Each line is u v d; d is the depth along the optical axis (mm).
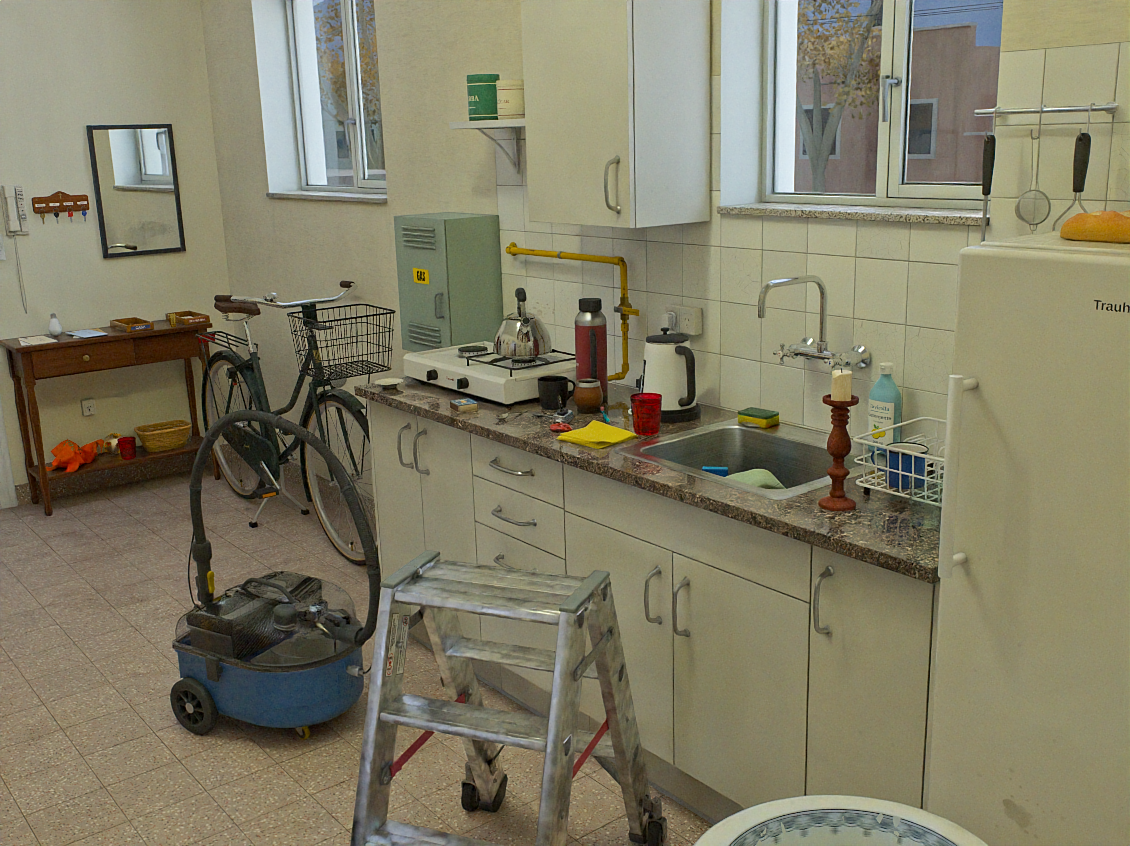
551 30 3005
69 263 5336
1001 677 1874
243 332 5805
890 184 2803
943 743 1991
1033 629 1811
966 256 1787
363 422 4213
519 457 3003
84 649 3805
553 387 3174
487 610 2194
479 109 3553
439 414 3212
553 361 3322
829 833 1821
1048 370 1713
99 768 3071
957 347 1829
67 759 3121
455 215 3895
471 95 3556
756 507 2326
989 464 1821
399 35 4148
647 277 3324
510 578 2324
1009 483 1799
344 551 4541
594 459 2705
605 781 2934
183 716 3242
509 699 3377
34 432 5098
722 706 2540
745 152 3069
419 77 4092
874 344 2730
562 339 3700
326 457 3050
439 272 3798
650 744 2774
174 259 5642
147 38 5377
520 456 2998
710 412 3121
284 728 3250
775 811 1816
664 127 2910
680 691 2647
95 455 5478
